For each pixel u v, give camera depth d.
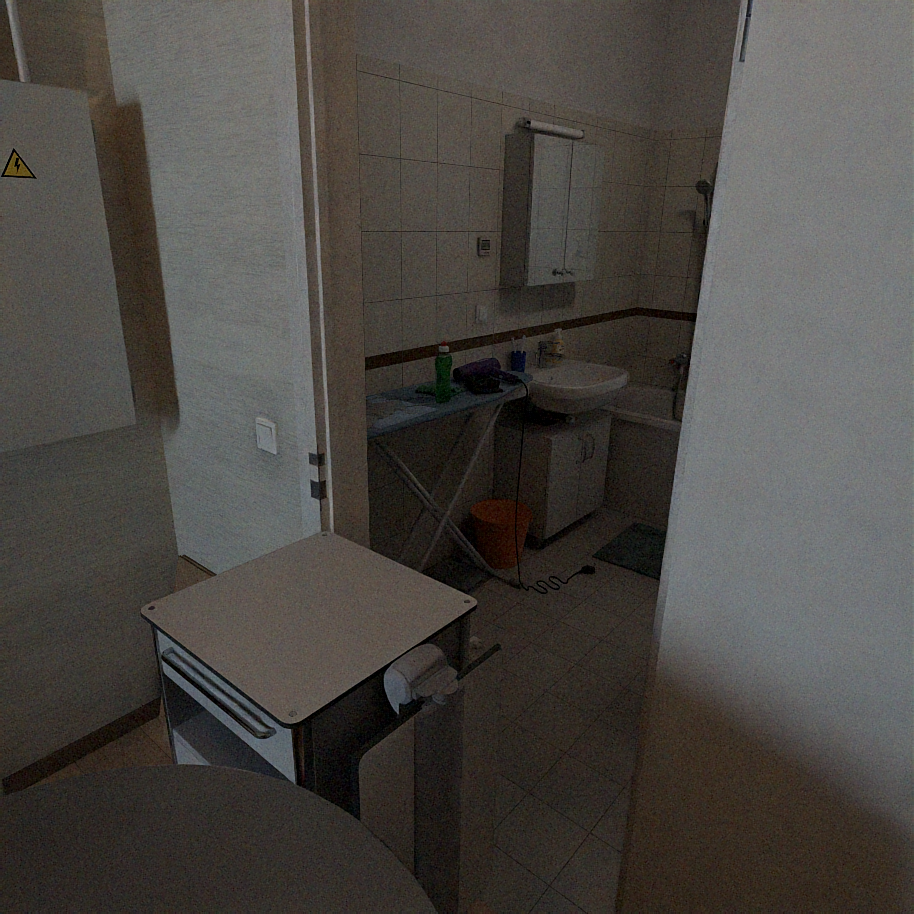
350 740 1.056
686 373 4.060
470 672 1.098
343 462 1.525
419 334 2.695
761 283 0.716
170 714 1.273
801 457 0.718
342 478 1.534
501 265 2.990
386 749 0.964
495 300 3.029
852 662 0.717
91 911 0.476
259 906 0.481
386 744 0.961
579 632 2.649
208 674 1.109
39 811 0.554
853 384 0.663
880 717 0.705
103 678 1.998
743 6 0.733
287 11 1.184
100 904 0.481
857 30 0.603
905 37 0.576
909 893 0.717
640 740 1.076
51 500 1.767
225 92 1.375
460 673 1.086
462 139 2.625
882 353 0.637
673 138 3.772
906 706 0.682
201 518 1.929
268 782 0.586
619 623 2.715
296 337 1.402
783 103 0.664
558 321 3.484
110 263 1.602
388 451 2.315
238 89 1.346
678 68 3.673
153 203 1.669
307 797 0.572
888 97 0.594
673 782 0.956
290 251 1.344
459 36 2.497
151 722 2.134
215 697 1.061
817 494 0.712
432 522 3.053
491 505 3.254
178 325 1.739
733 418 0.772
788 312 0.699
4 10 1.457
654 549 3.322
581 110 3.214
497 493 3.357
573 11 2.989
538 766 1.995
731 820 0.887
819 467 0.705
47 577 1.805
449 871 1.168
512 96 2.794
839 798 0.759
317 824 0.547
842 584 0.710
